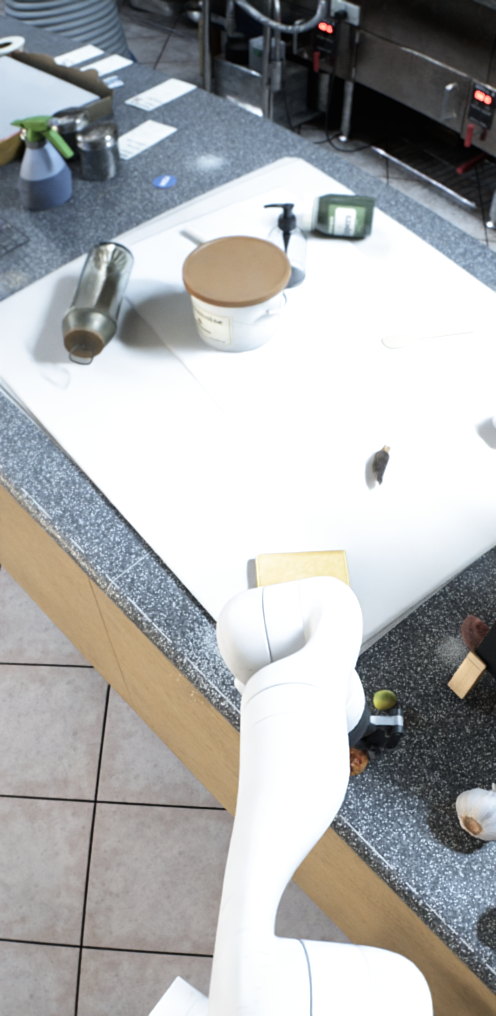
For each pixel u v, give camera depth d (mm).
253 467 1127
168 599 1073
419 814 1005
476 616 1083
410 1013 441
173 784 1916
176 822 1892
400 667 1058
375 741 944
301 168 1336
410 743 1030
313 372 1181
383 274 1251
